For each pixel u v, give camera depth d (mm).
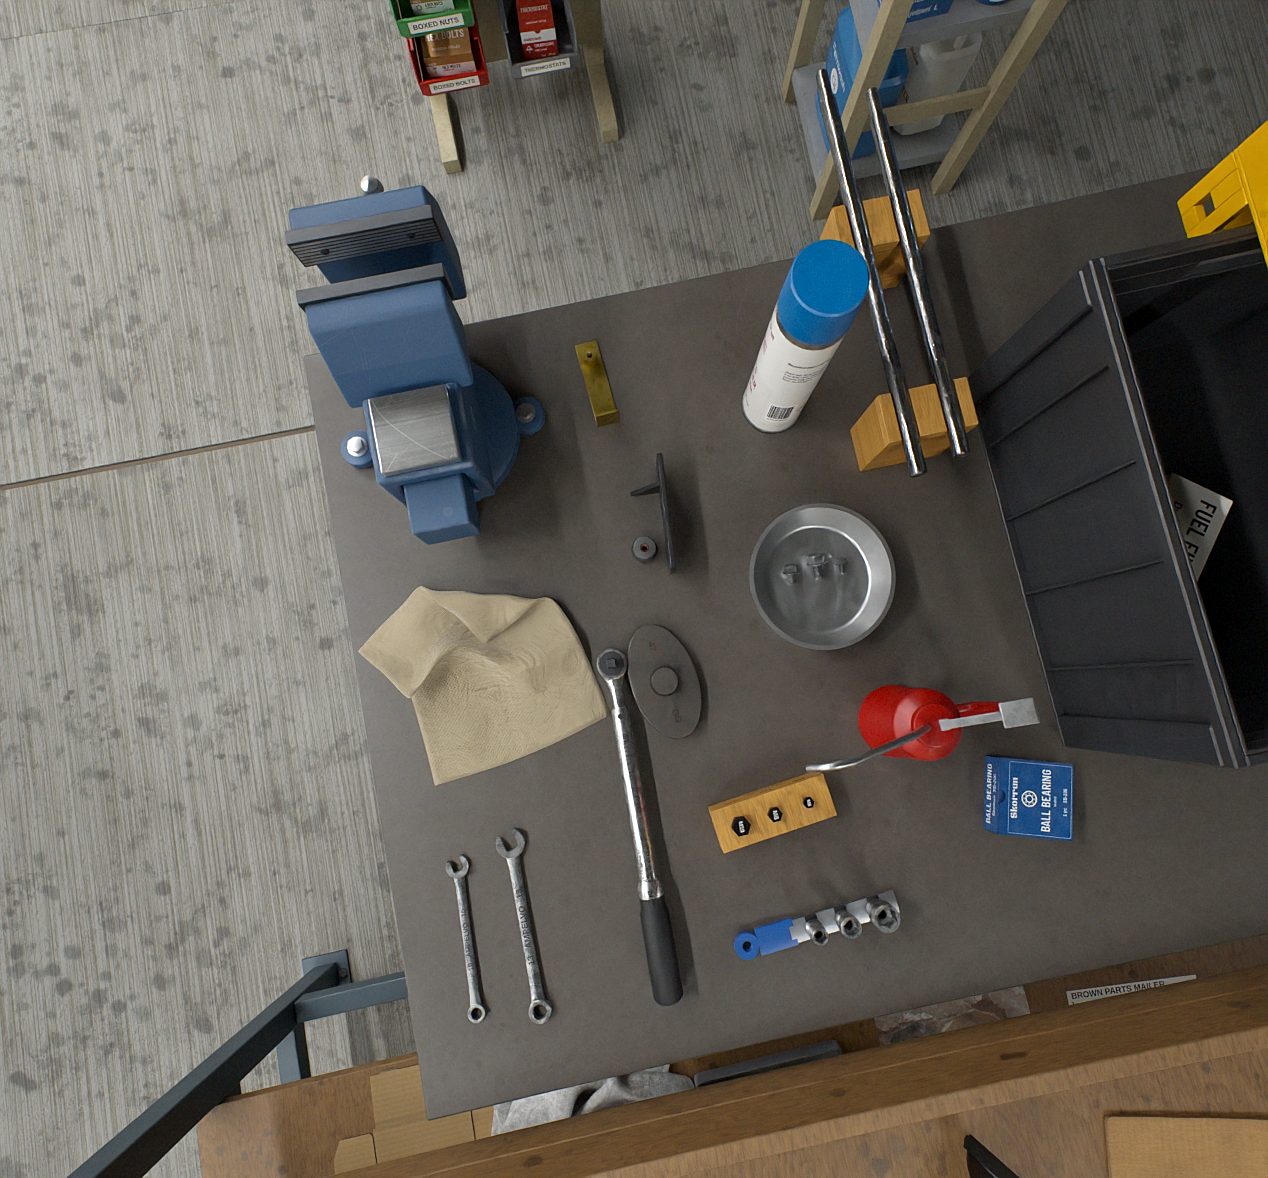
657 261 1749
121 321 1729
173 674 1643
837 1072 716
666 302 790
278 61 1800
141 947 1581
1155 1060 653
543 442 773
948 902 724
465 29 1535
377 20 1812
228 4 1815
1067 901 725
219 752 1625
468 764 735
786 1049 1145
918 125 1645
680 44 1808
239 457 1696
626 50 1806
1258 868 729
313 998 1381
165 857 1601
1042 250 797
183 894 1593
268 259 1747
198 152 1774
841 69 1507
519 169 1773
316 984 1474
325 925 1586
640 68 1801
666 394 779
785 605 739
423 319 600
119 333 1726
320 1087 1138
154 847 1603
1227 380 767
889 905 684
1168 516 541
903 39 1338
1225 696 528
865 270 542
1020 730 742
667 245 1754
